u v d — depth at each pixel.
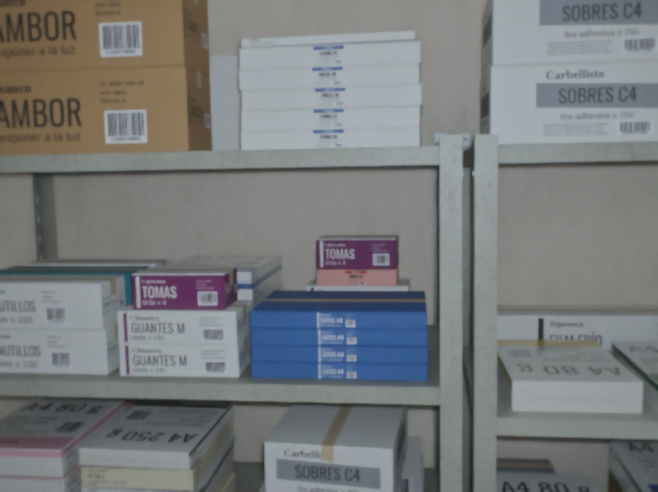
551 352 1.364
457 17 1.581
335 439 1.310
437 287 1.642
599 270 1.599
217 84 1.419
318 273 1.493
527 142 1.159
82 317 1.263
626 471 1.368
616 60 1.123
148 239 1.721
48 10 1.225
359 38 1.180
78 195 1.732
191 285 1.247
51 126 1.245
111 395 1.240
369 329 1.209
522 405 1.187
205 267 1.331
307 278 1.683
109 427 1.402
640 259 1.586
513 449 1.665
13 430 1.396
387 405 1.497
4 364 1.300
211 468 1.395
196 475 1.297
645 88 1.125
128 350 1.263
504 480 1.458
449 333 1.153
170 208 1.707
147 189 1.709
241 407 1.736
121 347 1.264
